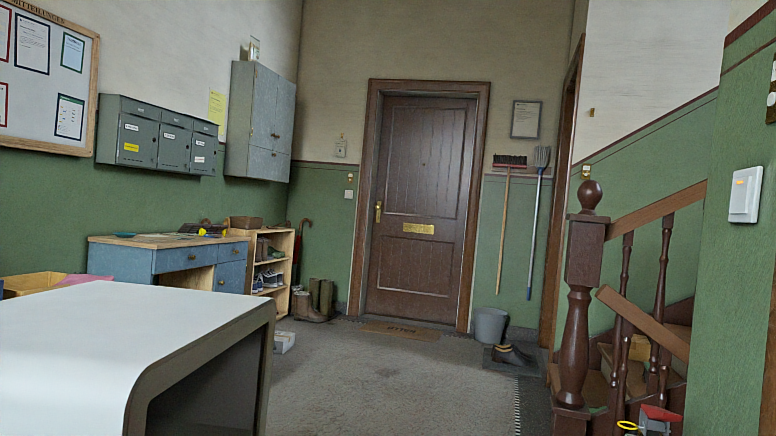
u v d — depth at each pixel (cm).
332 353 358.5
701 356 88.5
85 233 267.2
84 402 56.6
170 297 96.2
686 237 310.0
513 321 445.4
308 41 490.9
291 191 495.5
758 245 72.3
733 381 76.1
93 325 74.1
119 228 289.3
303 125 492.5
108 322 76.2
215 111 367.7
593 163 322.2
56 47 241.3
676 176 311.2
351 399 279.3
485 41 450.7
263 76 387.7
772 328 62.1
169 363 64.6
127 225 294.9
